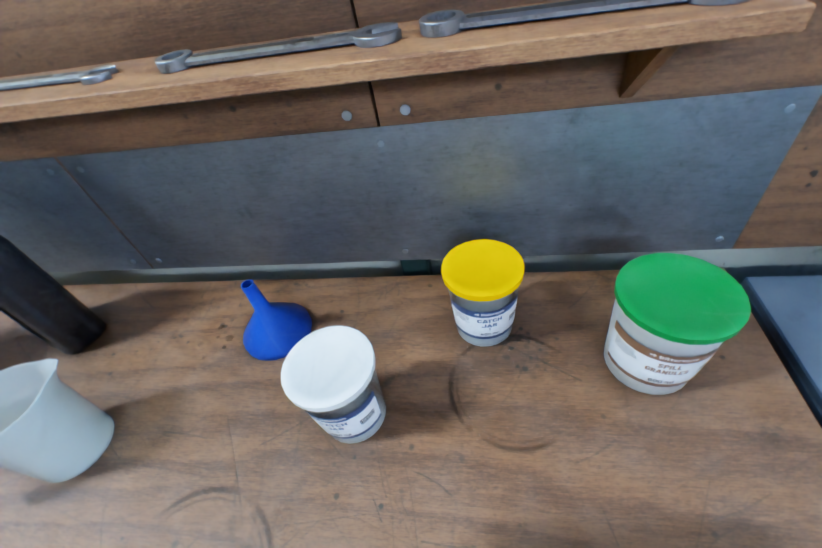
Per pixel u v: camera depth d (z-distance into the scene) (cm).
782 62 33.3
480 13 29.4
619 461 36.5
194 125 42.9
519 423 40.2
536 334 47.2
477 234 50.1
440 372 45.5
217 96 31.1
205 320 56.6
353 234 52.1
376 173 45.0
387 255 54.4
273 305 50.1
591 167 41.9
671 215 45.2
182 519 38.5
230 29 35.5
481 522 34.8
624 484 35.2
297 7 33.8
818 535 31.0
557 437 38.8
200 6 34.4
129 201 51.7
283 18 34.5
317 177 46.1
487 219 48.2
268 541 36.1
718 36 25.0
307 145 43.2
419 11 33.1
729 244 47.4
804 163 39.4
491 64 27.5
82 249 59.7
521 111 38.4
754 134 37.7
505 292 39.1
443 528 34.9
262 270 67.9
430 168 43.8
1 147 47.5
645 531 32.7
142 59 37.6
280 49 31.4
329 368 35.8
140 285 64.2
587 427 39.0
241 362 50.6
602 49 26.2
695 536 32.0
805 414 37.1
